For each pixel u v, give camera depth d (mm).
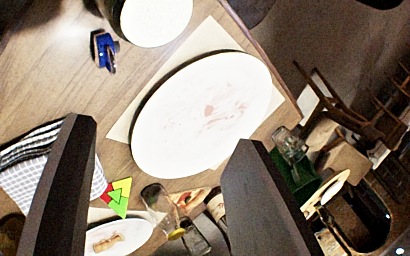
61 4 262
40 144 349
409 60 3669
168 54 410
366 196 11217
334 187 2169
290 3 1442
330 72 2309
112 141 481
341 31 1922
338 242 6132
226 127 625
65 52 314
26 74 299
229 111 587
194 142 602
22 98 319
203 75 471
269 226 62
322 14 1653
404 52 3213
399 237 5232
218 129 614
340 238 6230
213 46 443
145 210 728
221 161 745
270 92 593
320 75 2061
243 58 474
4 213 440
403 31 2654
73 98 372
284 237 55
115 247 789
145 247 930
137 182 613
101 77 375
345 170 2058
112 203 543
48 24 271
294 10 1503
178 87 460
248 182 76
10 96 304
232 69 496
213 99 531
